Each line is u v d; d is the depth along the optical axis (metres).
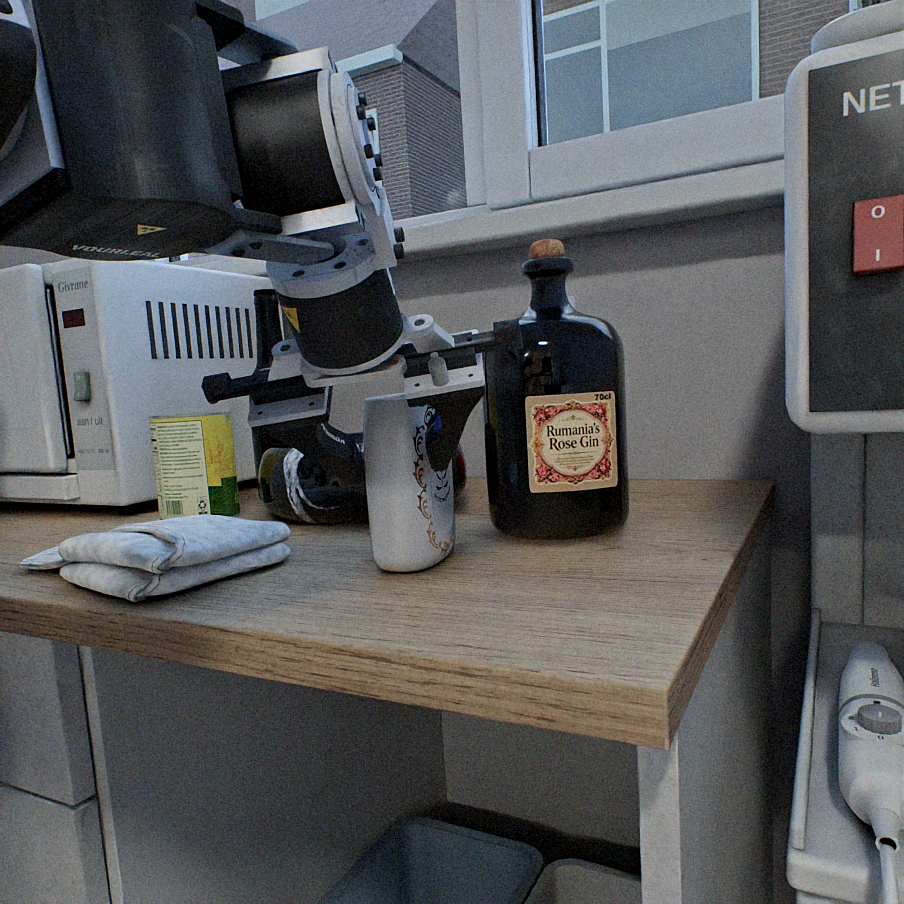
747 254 0.722
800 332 0.310
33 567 0.518
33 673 0.496
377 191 0.331
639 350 0.784
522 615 0.364
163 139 0.229
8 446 0.772
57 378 0.751
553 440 0.497
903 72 0.279
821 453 0.608
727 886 0.455
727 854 0.455
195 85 0.244
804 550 0.736
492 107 0.909
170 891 0.555
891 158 0.285
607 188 0.867
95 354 0.720
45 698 0.493
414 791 0.874
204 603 0.420
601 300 0.796
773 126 0.769
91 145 0.213
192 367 0.811
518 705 0.300
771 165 0.649
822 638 0.584
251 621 0.381
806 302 0.307
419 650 0.325
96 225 0.236
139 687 0.530
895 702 0.397
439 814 0.929
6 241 0.236
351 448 0.441
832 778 0.390
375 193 0.327
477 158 0.950
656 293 0.768
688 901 0.336
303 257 0.313
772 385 0.728
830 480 0.608
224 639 0.376
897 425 0.301
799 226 0.305
